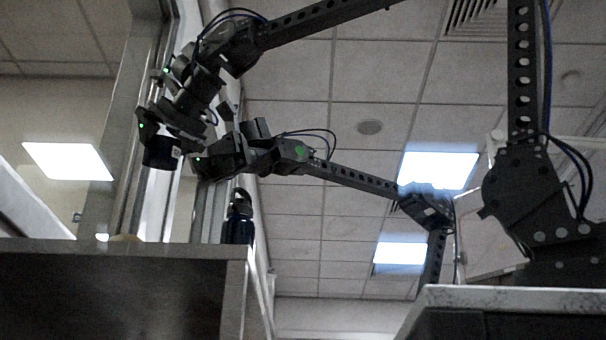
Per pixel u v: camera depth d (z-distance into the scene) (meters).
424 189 1.369
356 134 4.075
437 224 1.392
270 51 3.338
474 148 4.175
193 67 0.940
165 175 1.834
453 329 0.340
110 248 0.688
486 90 3.578
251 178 4.389
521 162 0.555
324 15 0.869
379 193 1.340
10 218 0.877
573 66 3.348
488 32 3.139
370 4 0.843
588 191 0.572
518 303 0.347
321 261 6.352
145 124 0.929
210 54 0.931
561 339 0.337
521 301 0.348
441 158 4.310
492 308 0.346
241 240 1.097
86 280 0.770
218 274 0.727
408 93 3.635
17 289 0.820
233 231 1.105
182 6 1.957
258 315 0.892
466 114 3.809
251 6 3.032
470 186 4.688
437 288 0.353
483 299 0.349
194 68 0.981
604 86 3.498
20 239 0.696
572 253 0.498
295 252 6.142
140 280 0.761
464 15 3.246
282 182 4.755
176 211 2.957
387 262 6.280
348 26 3.134
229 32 0.932
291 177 4.672
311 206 5.137
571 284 0.468
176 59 1.006
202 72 0.945
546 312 0.345
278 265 6.519
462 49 3.260
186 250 0.685
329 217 5.329
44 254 0.688
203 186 3.109
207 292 0.797
